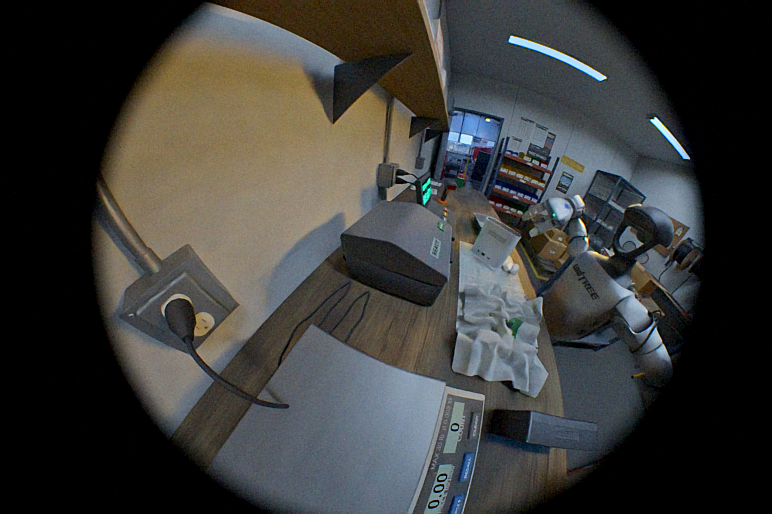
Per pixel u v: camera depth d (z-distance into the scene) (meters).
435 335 0.266
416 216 0.339
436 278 0.253
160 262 0.052
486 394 0.163
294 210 0.266
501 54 0.819
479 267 0.446
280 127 0.170
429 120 0.682
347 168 0.388
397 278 0.291
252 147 0.143
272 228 0.226
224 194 0.128
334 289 0.332
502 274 0.425
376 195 0.636
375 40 0.118
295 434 0.064
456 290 0.367
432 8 0.317
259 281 0.215
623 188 1.081
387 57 0.161
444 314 0.308
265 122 0.143
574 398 0.394
